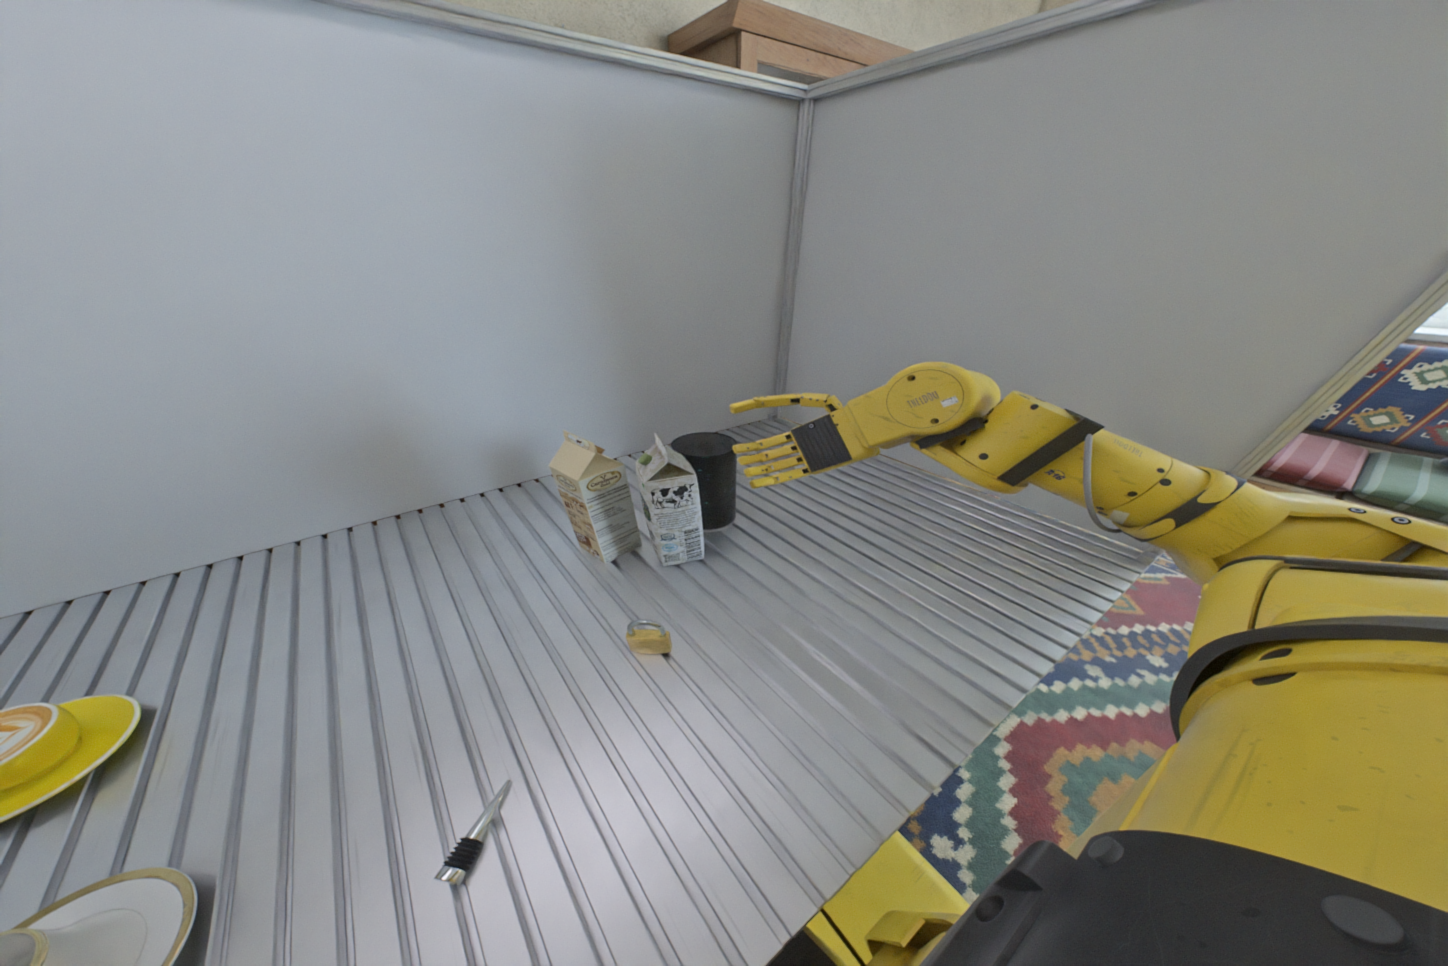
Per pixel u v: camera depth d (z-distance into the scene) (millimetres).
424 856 360
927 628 572
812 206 872
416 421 735
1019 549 714
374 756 430
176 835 376
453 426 773
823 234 882
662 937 325
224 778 413
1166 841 72
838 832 374
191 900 321
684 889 341
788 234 923
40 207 431
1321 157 430
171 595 642
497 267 671
